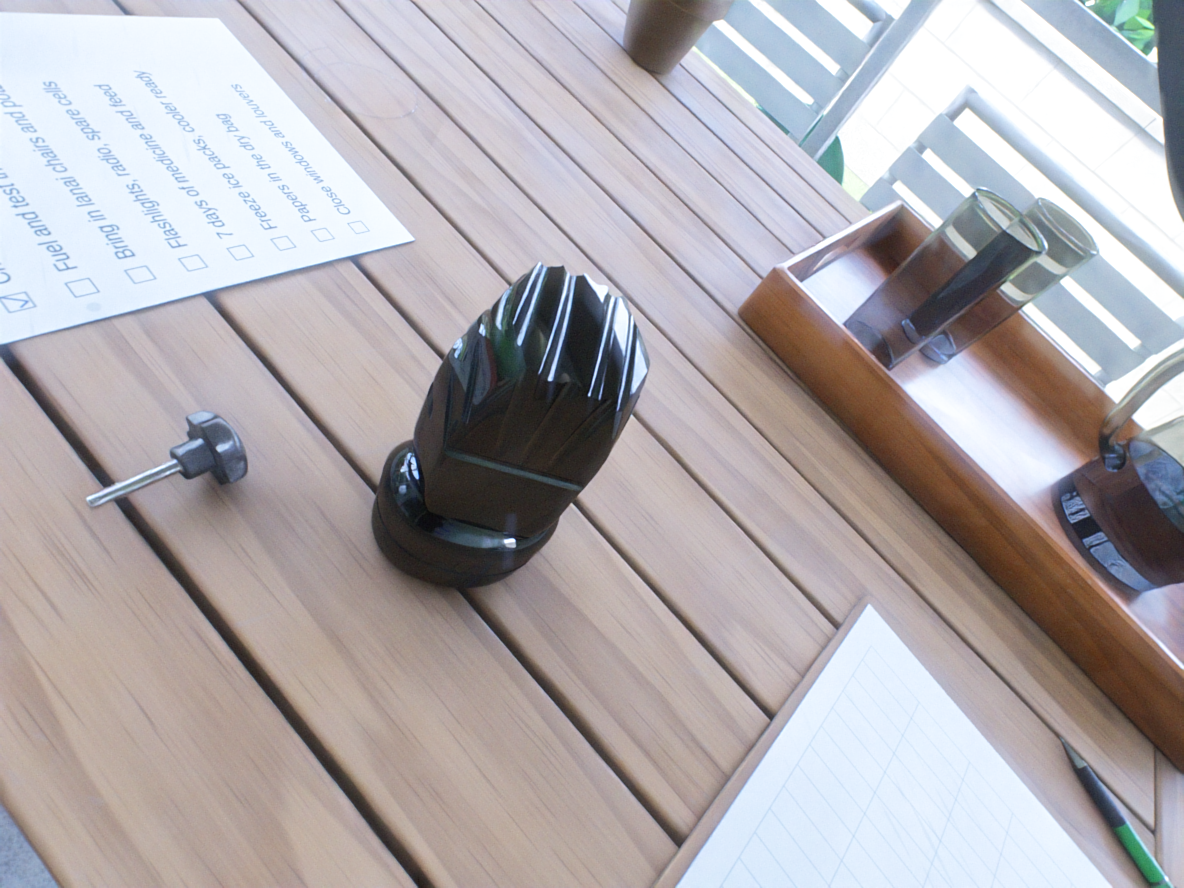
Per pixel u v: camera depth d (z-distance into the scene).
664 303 0.474
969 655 0.410
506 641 0.285
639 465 0.372
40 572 0.220
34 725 0.199
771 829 0.282
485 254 0.416
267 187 0.361
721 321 0.495
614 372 0.190
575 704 0.278
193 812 0.204
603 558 0.326
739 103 0.777
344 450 0.298
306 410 0.304
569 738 0.269
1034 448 0.599
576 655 0.291
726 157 0.671
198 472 0.245
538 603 0.296
